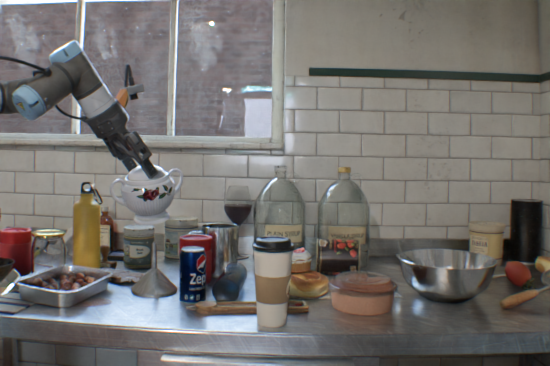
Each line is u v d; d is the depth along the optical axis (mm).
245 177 1650
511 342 882
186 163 1656
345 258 1307
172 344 905
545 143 1576
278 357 900
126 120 944
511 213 1513
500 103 1621
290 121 1646
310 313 1015
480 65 1629
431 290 1054
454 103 1627
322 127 1642
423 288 1068
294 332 901
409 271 1093
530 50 1623
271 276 922
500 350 882
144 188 963
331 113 1641
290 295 1145
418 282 1073
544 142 1583
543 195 1580
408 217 1626
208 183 1652
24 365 1665
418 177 1627
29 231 1241
